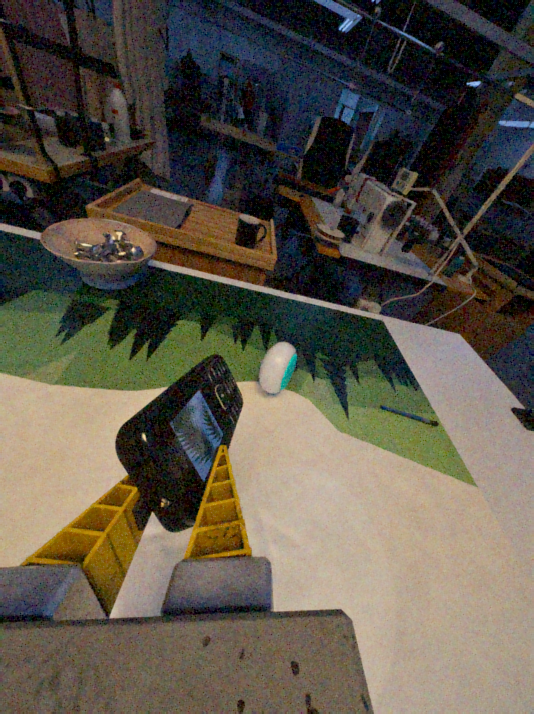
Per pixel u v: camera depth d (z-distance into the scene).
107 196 0.796
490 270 1.772
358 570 0.297
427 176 2.008
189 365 0.440
